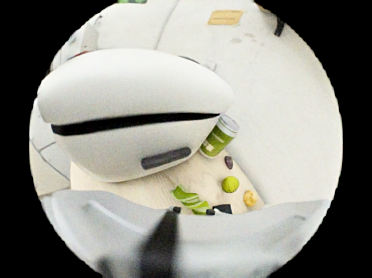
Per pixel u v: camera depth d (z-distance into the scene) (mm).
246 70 178
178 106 67
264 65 129
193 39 248
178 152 116
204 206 139
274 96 147
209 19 132
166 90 51
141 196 143
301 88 70
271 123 177
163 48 425
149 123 72
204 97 72
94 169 71
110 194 61
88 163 60
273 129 176
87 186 100
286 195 145
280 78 111
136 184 154
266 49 93
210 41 205
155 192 158
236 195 209
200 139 146
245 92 210
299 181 112
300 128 107
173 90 53
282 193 160
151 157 99
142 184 159
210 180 218
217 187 210
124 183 145
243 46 139
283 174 162
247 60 159
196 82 59
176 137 100
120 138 61
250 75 176
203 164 244
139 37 327
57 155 157
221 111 106
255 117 211
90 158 56
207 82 66
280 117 151
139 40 352
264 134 202
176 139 103
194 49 273
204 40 219
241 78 201
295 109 108
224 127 181
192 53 290
